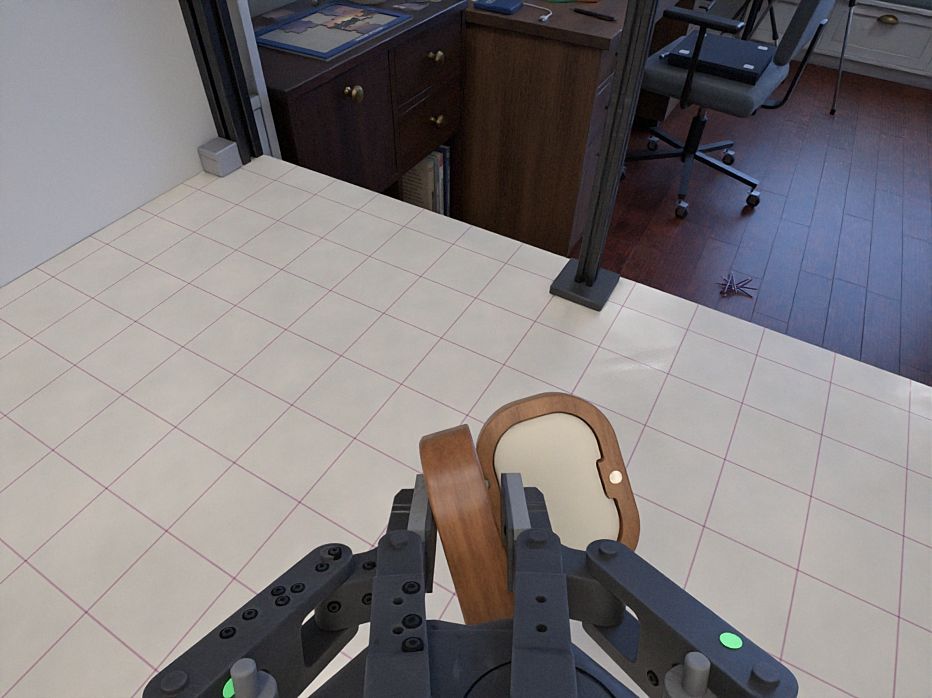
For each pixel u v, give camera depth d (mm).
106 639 380
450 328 594
